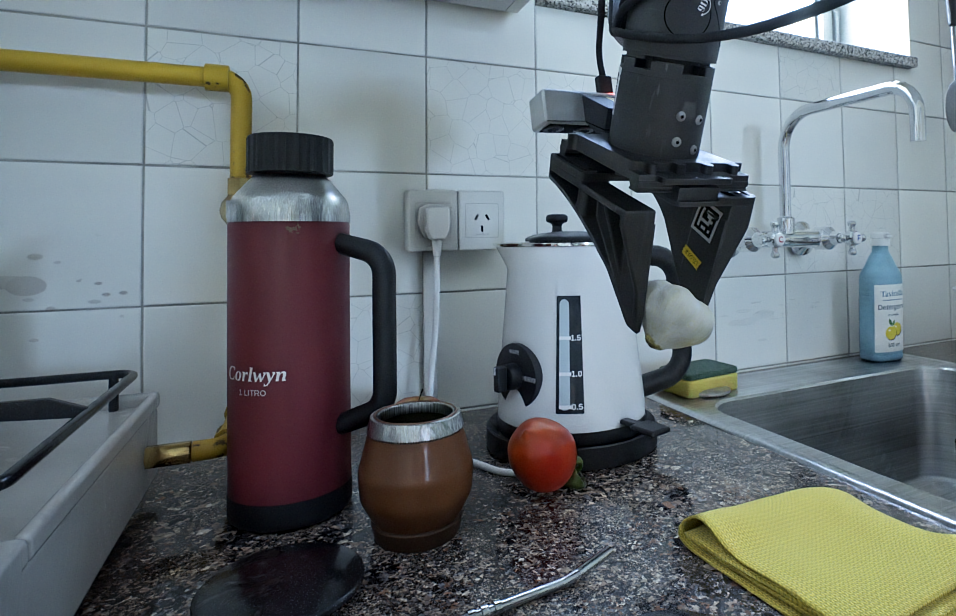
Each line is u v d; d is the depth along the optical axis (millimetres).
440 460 404
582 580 367
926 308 1150
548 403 557
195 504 478
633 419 566
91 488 336
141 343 609
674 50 325
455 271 754
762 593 346
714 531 384
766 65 995
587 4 832
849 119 1077
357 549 407
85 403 474
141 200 614
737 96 965
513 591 356
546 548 406
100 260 596
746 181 357
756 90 983
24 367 566
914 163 1152
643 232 325
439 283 685
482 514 458
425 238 700
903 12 1171
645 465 554
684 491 495
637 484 511
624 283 354
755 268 967
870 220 1090
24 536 252
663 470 541
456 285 754
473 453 592
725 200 345
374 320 456
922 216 1156
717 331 928
